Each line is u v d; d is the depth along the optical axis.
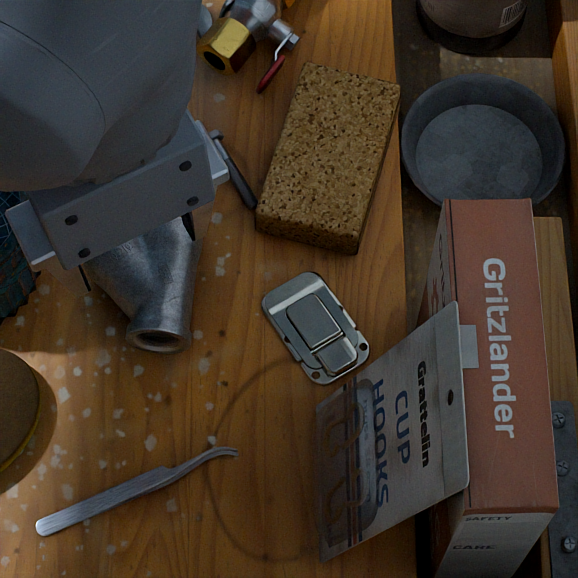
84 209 0.645
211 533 0.779
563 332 0.812
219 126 0.883
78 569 0.771
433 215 0.909
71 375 0.817
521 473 0.644
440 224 0.716
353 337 0.821
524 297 0.679
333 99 0.857
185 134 0.647
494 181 0.916
